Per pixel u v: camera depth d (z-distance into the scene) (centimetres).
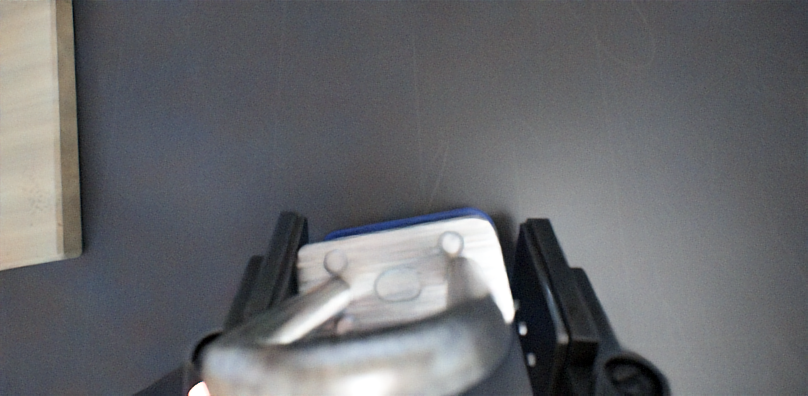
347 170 17.0
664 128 15.0
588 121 15.6
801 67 14.5
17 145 18.7
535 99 16.0
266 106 18.1
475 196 15.9
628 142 15.2
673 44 15.4
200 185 18.1
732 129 14.6
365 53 17.6
